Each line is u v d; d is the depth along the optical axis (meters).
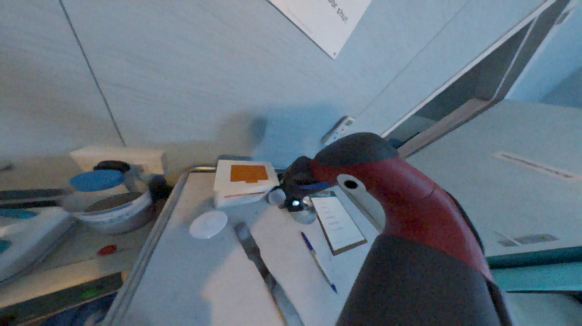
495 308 0.073
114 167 0.235
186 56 0.190
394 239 0.117
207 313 0.166
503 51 0.589
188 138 0.293
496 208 0.868
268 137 0.381
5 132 0.185
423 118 3.977
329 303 0.223
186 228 0.235
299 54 0.240
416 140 1.268
